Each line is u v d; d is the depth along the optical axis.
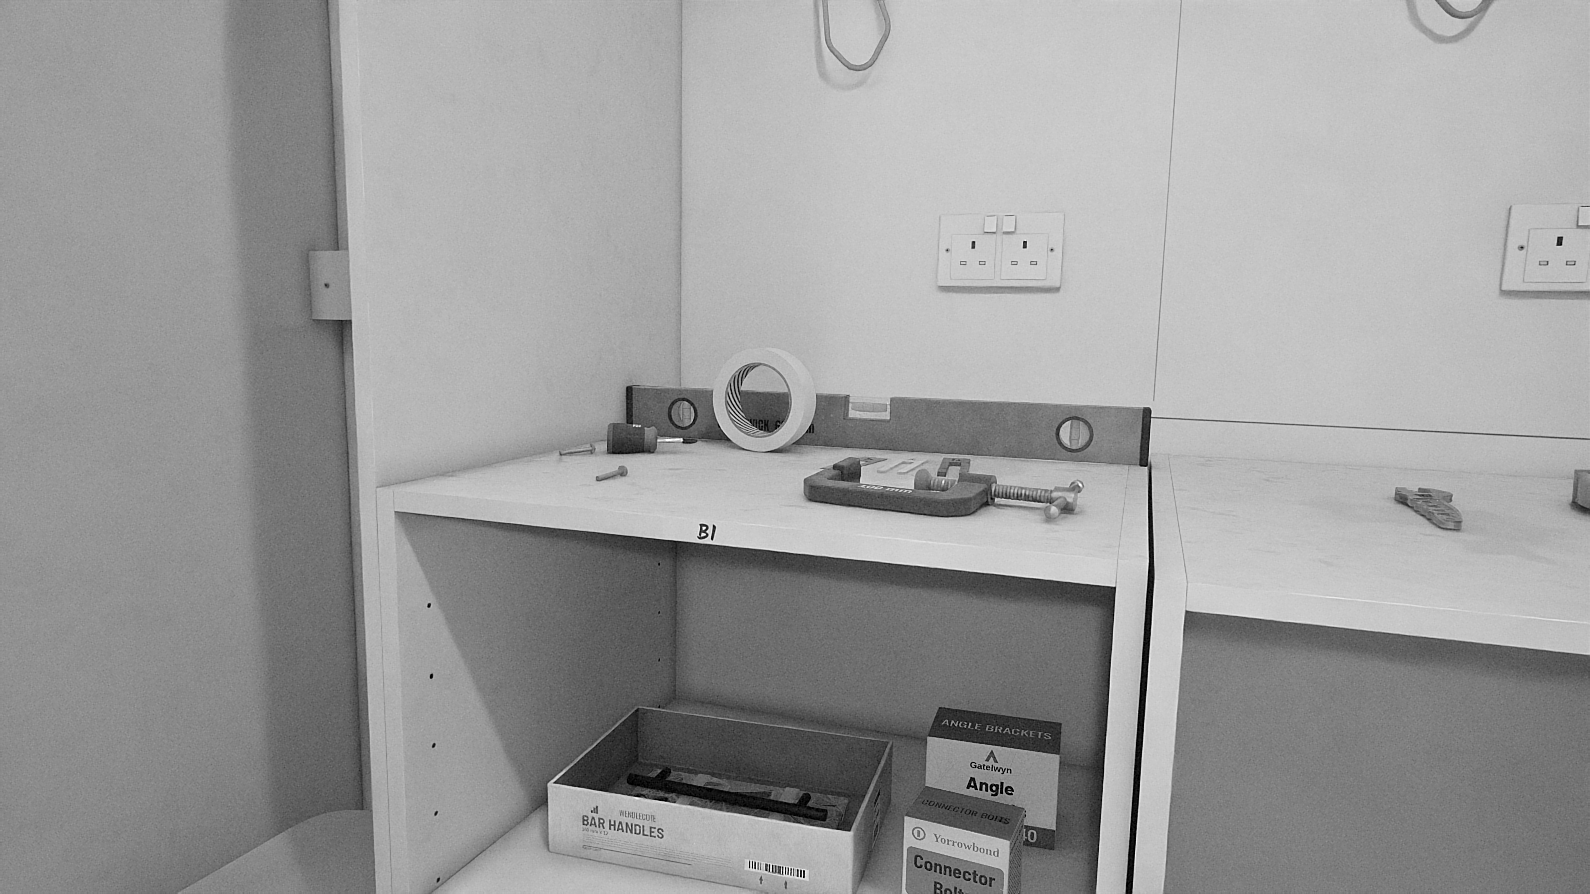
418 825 0.842
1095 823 1.004
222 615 1.325
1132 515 0.742
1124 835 0.621
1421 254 1.005
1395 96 0.996
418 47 0.807
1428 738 1.003
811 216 1.220
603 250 1.100
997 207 1.142
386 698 0.817
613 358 1.136
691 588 1.285
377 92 0.768
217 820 1.338
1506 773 0.983
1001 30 1.117
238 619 1.349
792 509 0.739
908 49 1.155
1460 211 0.989
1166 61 1.063
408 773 0.826
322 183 1.438
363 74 0.754
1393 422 1.032
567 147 1.020
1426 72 0.984
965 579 1.159
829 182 1.207
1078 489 0.770
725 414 1.062
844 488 0.753
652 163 1.195
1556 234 0.954
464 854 0.904
